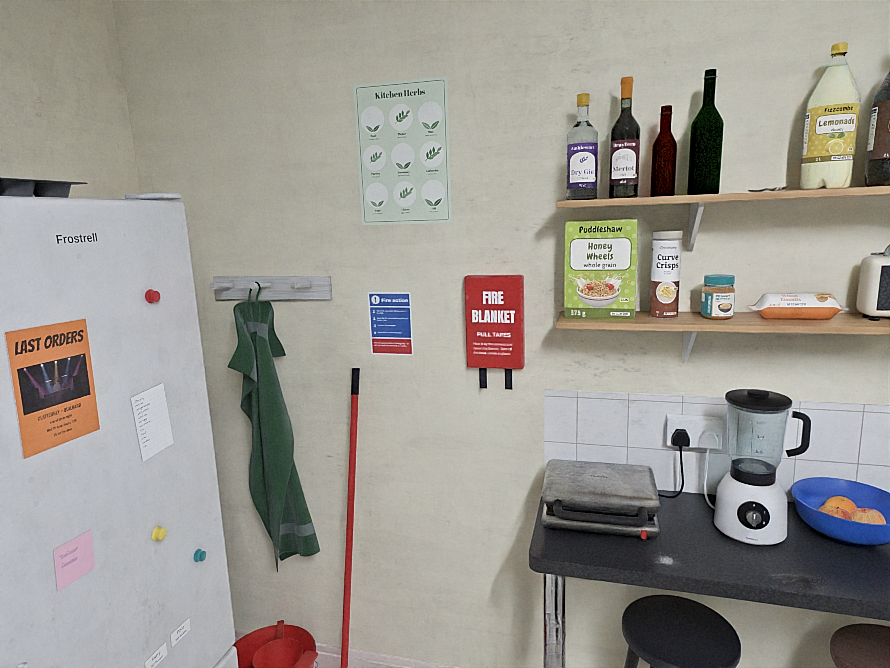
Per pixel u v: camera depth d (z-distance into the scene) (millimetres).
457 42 1695
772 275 1607
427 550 2064
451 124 1746
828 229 1552
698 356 1698
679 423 1704
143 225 1211
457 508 2000
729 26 1518
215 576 1460
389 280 1896
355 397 1967
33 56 1691
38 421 997
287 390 2080
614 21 1582
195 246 2057
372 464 2052
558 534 1570
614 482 1592
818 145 1403
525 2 1628
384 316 1925
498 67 1680
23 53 1663
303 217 1930
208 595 1437
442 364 1908
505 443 1907
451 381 1912
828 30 1468
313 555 2196
